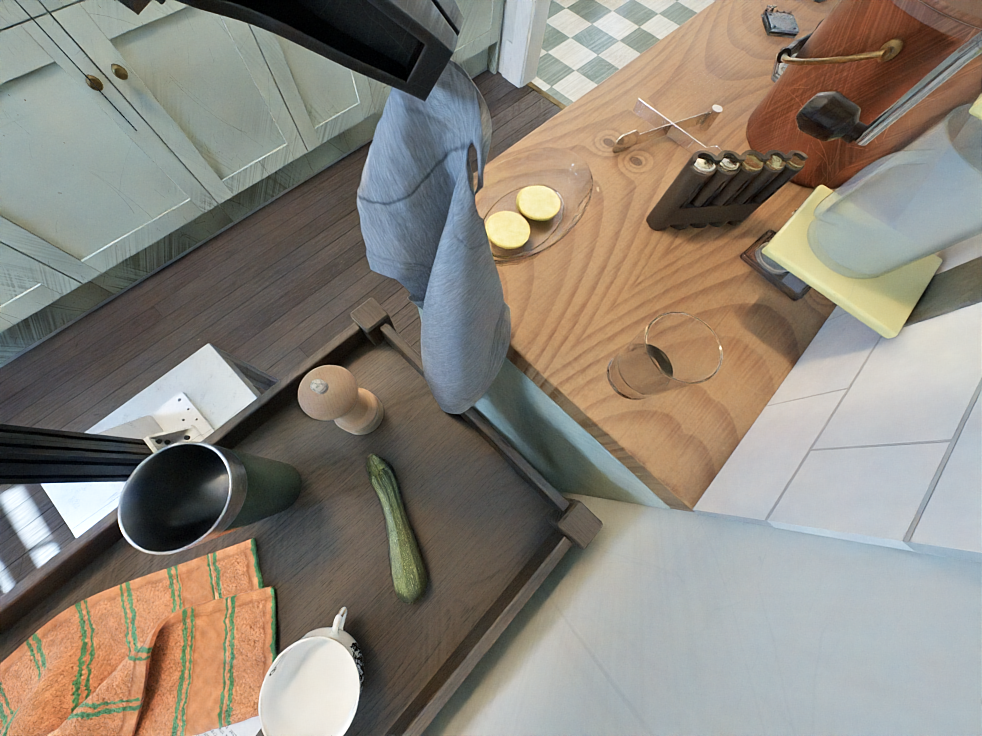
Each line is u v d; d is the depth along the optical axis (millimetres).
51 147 914
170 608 352
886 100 342
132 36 880
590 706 239
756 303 381
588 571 381
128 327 1296
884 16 313
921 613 144
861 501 191
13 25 750
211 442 373
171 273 1379
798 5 580
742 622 200
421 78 101
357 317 419
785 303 383
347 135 1559
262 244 1443
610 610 301
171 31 922
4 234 959
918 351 241
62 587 357
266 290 1373
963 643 128
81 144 949
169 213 1215
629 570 324
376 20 90
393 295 1392
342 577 372
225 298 1354
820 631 167
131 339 1281
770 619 189
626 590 305
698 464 320
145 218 1179
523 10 1552
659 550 311
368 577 373
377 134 136
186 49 966
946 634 133
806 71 381
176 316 1319
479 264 194
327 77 1280
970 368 201
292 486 372
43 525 1070
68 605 353
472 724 332
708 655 201
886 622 150
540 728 260
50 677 314
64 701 307
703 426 332
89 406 1195
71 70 844
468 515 398
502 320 353
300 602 363
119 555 369
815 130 247
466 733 328
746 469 289
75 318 1286
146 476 268
